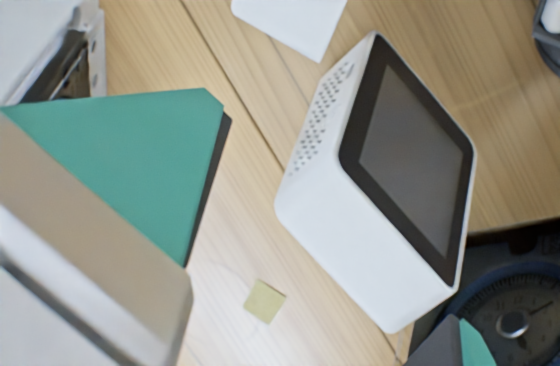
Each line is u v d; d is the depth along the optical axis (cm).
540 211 44.7
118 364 7.2
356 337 51.3
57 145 8.7
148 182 9.6
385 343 51.0
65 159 8.7
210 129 11.7
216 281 51.6
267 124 45.8
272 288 50.9
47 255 7.0
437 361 13.0
